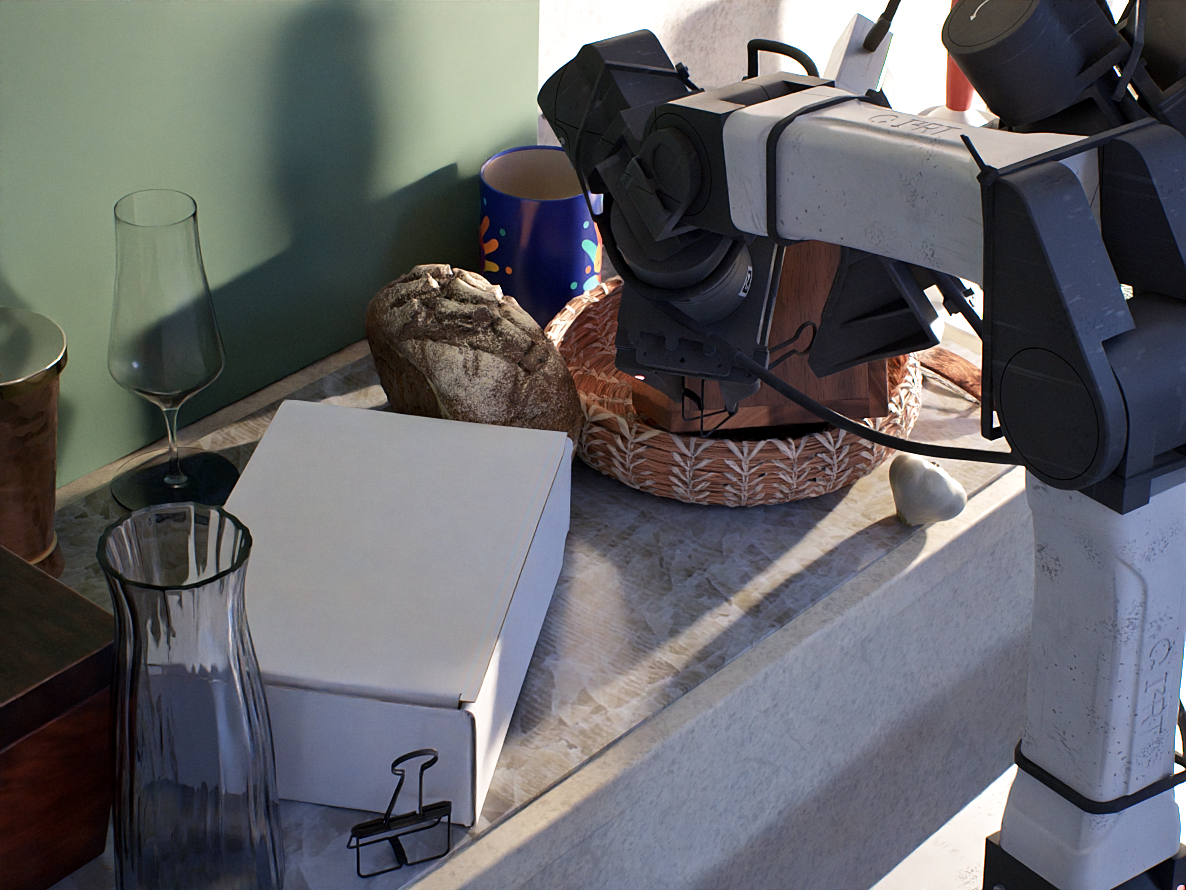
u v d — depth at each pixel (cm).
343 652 126.1
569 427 147.9
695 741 136.2
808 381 147.2
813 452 149.0
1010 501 154.3
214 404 159.1
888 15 128.7
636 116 120.8
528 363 147.7
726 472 148.4
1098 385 96.0
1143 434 97.5
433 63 162.2
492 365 146.0
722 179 113.9
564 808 129.2
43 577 120.6
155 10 142.8
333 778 127.0
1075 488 98.7
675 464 148.6
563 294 166.7
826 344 135.1
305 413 144.7
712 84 189.7
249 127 152.0
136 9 141.8
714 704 136.6
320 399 160.8
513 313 151.5
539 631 140.0
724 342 125.2
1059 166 97.8
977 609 159.6
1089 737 105.9
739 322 131.0
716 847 145.4
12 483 138.1
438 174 166.8
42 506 140.6
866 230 108.0
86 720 118.1
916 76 211.3
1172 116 124.4
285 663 125.3
